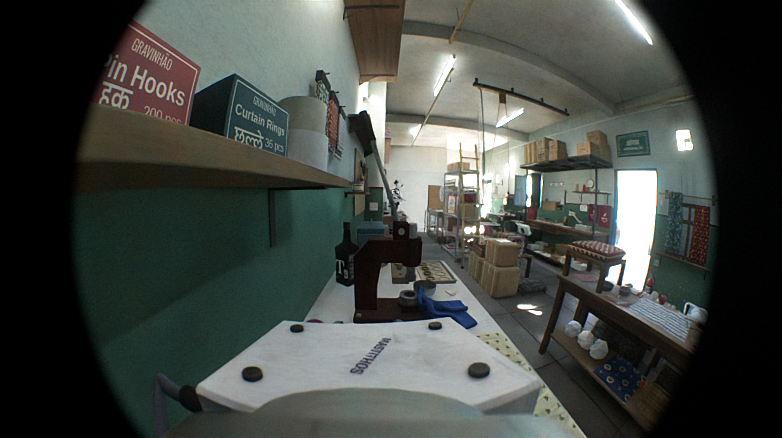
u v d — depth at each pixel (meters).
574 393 0.759
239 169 0.109
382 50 1.198
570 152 3.317
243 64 0.236
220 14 0.127
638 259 3.013
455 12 1.416
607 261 0.851
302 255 0.622
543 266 3.535
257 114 0.167
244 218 0.322
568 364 1.057
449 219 4.585
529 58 1.727
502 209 6.446
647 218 3.223
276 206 0.449
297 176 0.208
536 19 1.129
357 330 0.081
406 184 8.254
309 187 0.408
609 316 0.699
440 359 0.054
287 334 0.070
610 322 0.945
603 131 2.254
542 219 4.160
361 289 0.644
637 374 0.413
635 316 0.487
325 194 0.873
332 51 0.722
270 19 0.254
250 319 0.318
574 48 1.251
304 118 0.321
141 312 0.087
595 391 0.665
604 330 1.076
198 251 0.202
